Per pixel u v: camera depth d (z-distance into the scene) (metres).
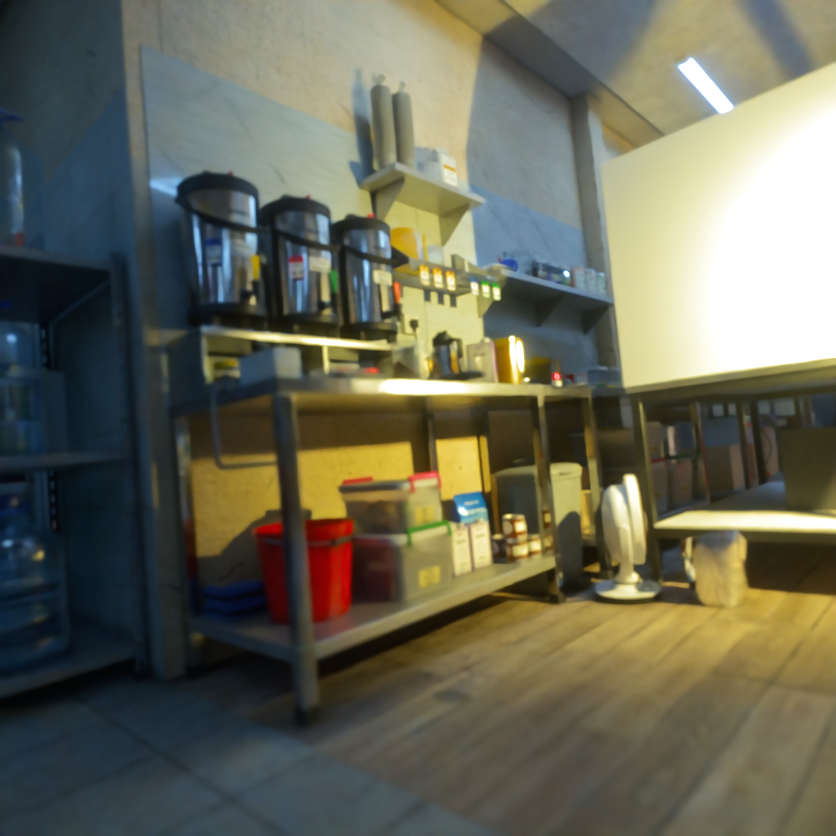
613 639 1.731
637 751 1.113
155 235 1.840
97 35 1.980
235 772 1.171
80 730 1.437
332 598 1.589
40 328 2.348
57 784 1.188
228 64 2.100
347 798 1.046
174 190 1.900
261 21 2.223
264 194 2.147
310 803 1.041
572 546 2.389
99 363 2.025
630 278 2.325
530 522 2.303
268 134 2.188
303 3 2.383
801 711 1.207
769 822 0.883
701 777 1.014
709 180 2.115
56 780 1.205
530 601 2.224
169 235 1.873
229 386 1.552
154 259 1.833
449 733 1.251
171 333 1.844
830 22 3.343
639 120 4.357
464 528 2.014
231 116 2.082
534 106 3.654
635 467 2.903
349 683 1.580
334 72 2.466
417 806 1.004
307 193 2.291
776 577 2.243
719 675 1.416
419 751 1.187
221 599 1.711
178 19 1.978
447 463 2.723
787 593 2.027
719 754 1.078
